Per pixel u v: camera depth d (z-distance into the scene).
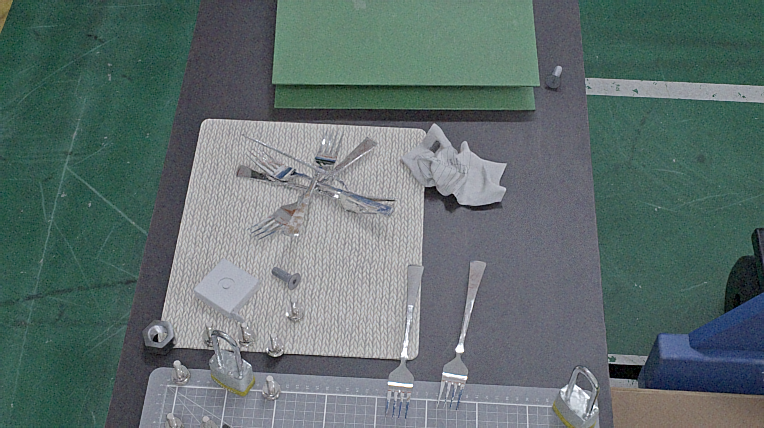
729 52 2.424
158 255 1.161
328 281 1.139
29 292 2.024
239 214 1.191
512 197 1.213
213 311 1.116
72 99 2.319
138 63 2.386
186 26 2.458
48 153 2.228
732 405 1.747
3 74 2.362
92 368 1.929
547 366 1.084
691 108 2.320
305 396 1.059
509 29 1.302
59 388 1.904
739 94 2.346
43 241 2.095
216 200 1.203
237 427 1.039
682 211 2.153
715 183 2.197
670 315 2.007
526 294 1.135
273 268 1.138
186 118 1.280
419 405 1.054
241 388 1.046
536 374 1.079
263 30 1.371
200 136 1.259
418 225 1.184
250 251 1.162
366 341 1.096
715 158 2.237
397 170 1.231
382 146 1.252
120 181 2.185
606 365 1.085
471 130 1.272
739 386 1.789
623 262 2.077
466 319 1.108
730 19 2.488
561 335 1.106
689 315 2.007
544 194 1.216
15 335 1.968
